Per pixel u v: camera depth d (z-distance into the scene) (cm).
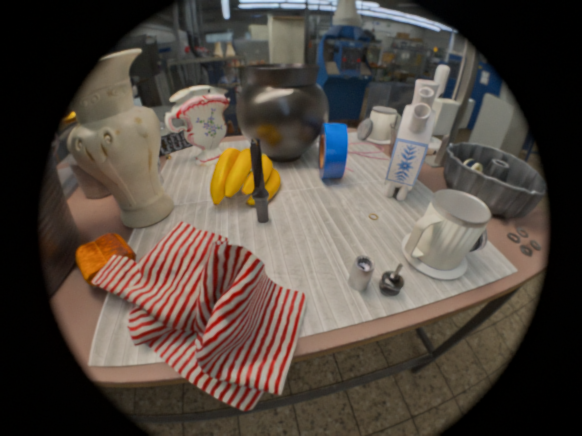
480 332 113.2
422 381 96.9
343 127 48.1
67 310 27.7
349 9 284.2
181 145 70.9
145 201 40.1
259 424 85.3
